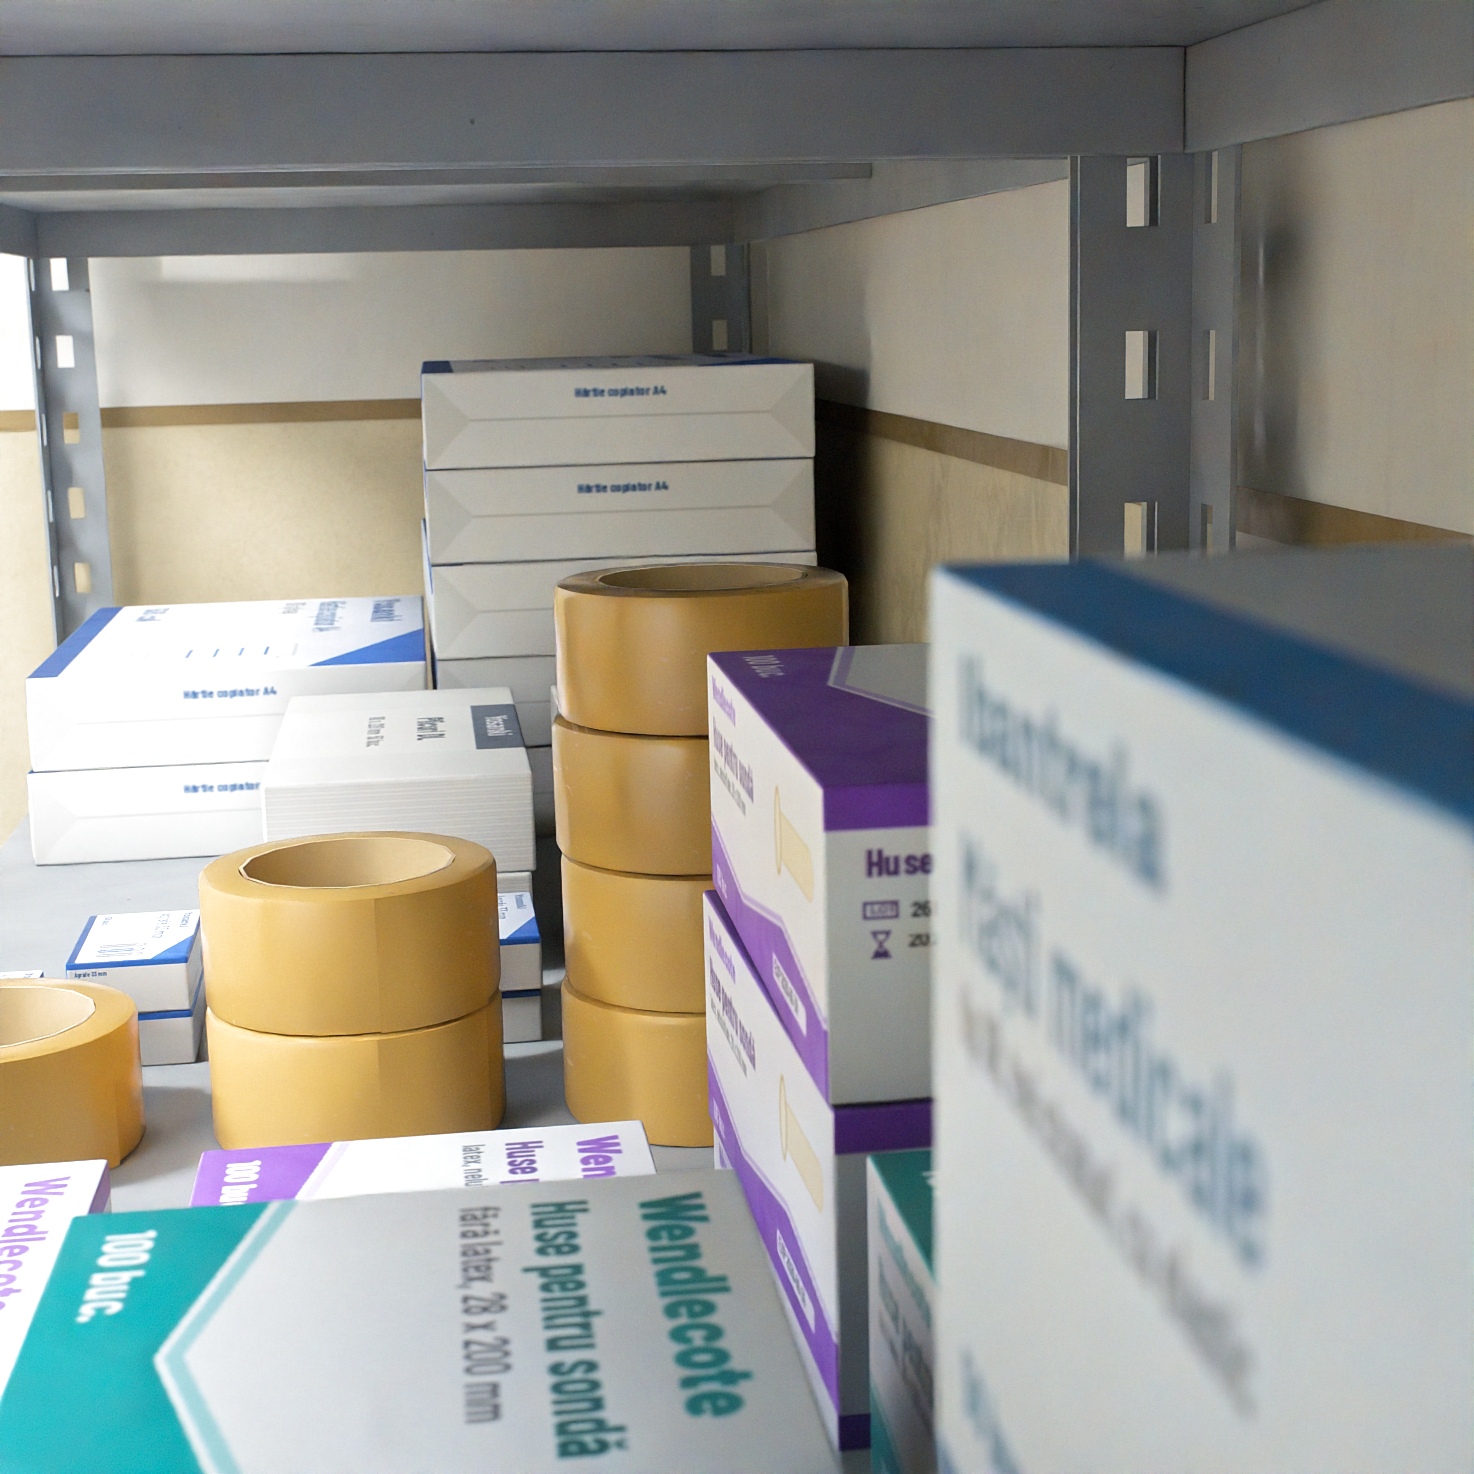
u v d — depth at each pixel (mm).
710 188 1400
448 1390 340
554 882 1169
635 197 1493
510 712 1142
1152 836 142
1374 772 110
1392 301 594
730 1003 585
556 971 1012
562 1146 619
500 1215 405
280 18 549
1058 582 185
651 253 1593
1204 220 660
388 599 1505
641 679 771
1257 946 124
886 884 448
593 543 1240
